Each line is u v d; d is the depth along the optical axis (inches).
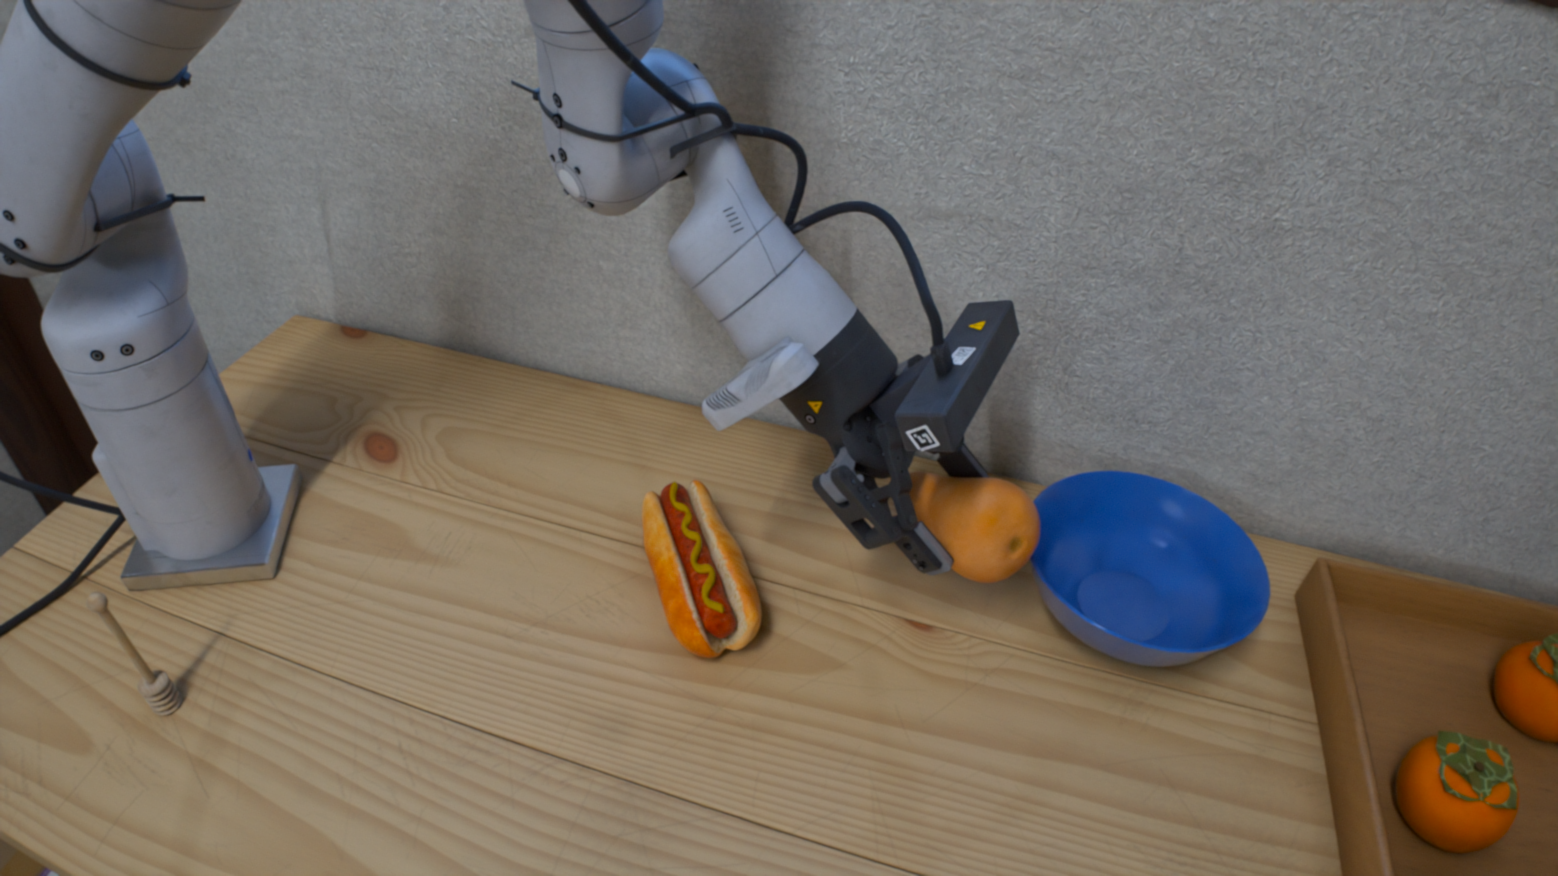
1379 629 24.84
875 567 26.69
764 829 20.42
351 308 35.43
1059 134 22.88
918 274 19.01
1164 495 26.21
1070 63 21.71
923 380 19.71
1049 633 24.99
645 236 28.90
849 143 24.84
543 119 19.83
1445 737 19.71
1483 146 19.50
